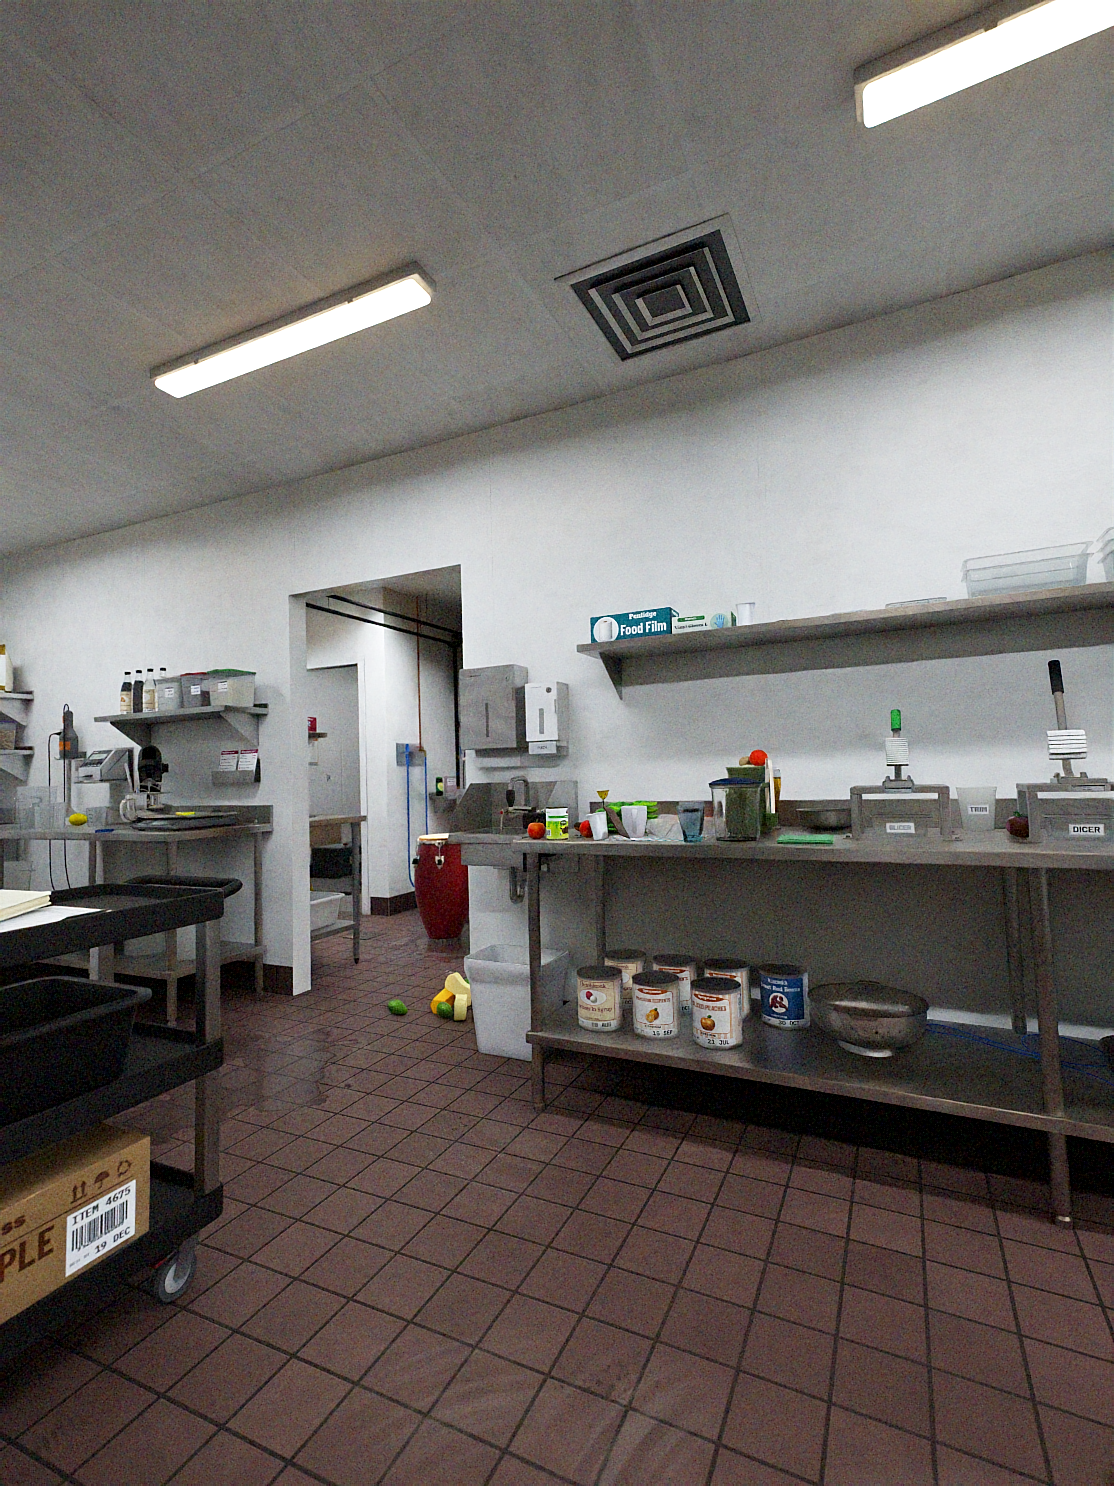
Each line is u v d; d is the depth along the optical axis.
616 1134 2.223
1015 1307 1.508
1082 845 1.852
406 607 6.207
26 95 1.707
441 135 1.814
